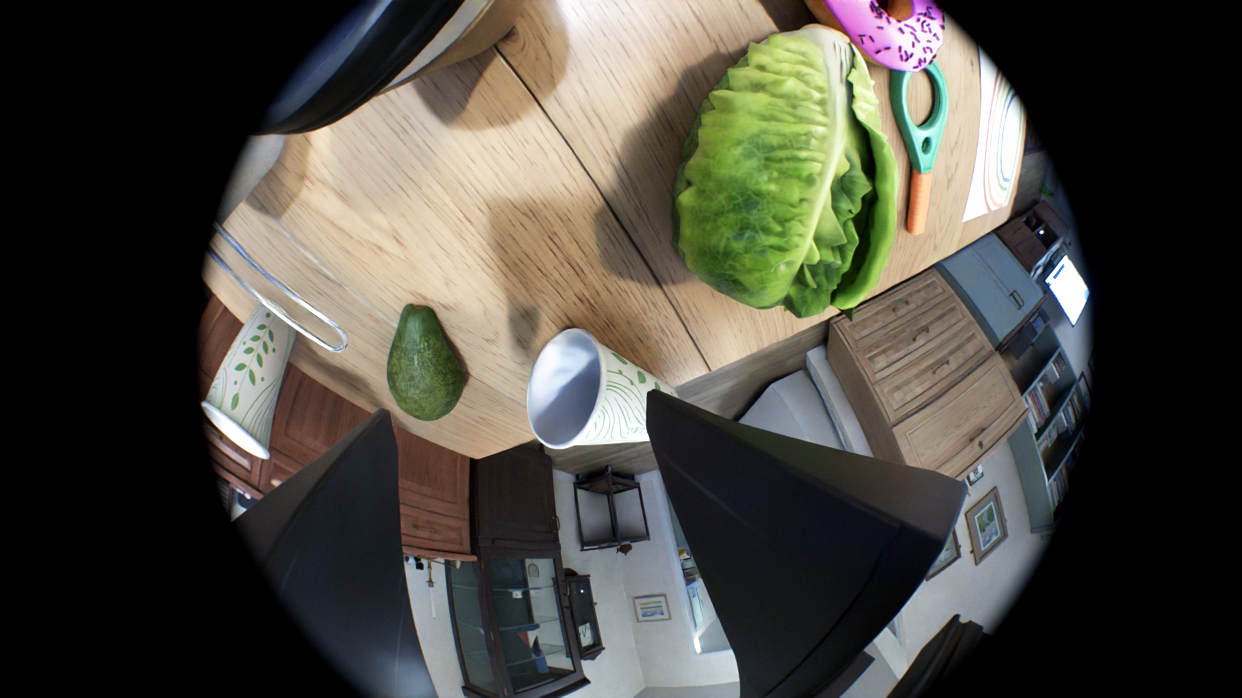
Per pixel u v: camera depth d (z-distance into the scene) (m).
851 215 0.080
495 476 1.537
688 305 0.219
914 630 0.646
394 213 0.116
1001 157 0.103
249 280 0.082
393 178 0.102
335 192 0.089
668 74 0.098
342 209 0.099
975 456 0.728
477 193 0.125
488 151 0.111
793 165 0.073
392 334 0.178
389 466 0.051
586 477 3.004
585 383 0.255
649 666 1.985
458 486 1.205
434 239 0.137
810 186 0.074
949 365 0.992
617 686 1.598
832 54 0.059
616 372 0.192
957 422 0.852
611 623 2.134
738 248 0.093
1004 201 0.147
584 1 0.064
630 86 0.101
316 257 0.109
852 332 1.352
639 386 0.212
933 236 0.193
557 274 0.177
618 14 0.072
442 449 1.218
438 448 1.198
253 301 0.095
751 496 0.051
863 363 1.248
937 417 0.924
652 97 0.107
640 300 0.207
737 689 1.425
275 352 0.107
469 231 0.140
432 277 0.155
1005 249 0.950
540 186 0.132
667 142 0.126
